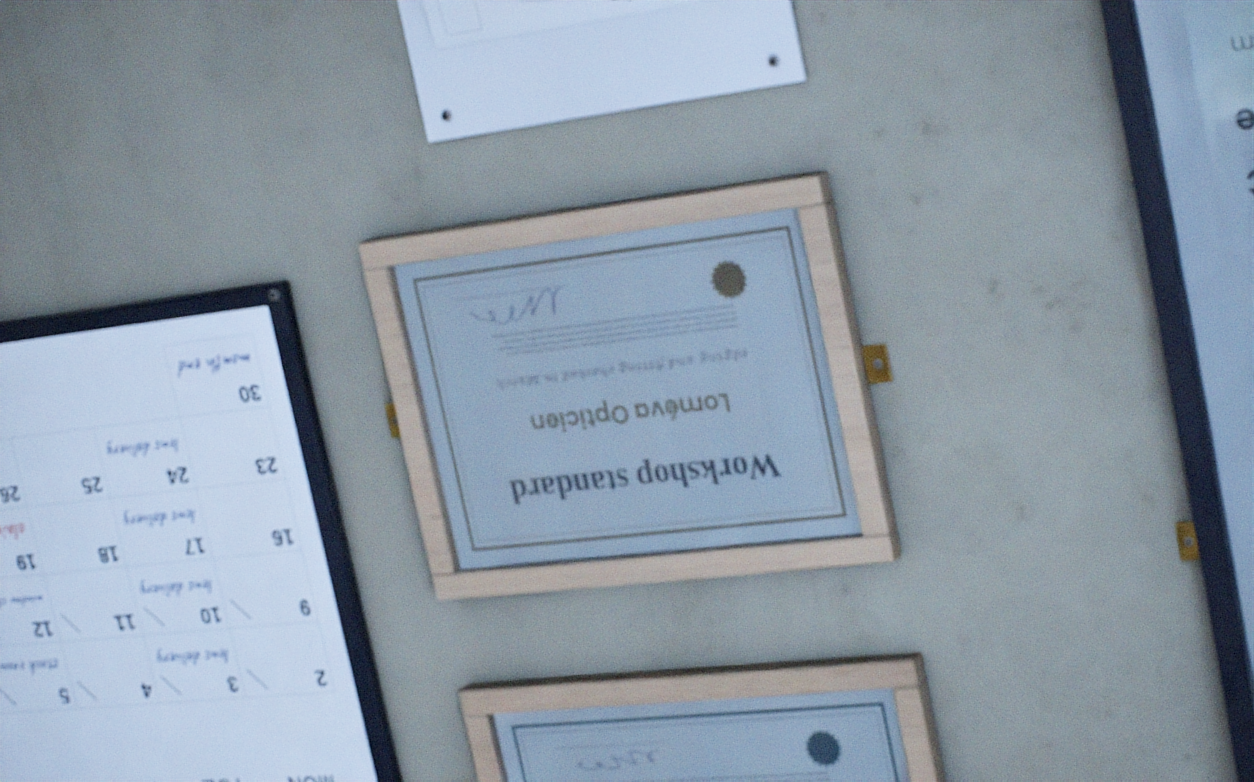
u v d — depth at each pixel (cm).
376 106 201.8
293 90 204.3
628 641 203.4
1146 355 183.1
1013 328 186.4
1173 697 187.6
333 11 201.5
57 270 216.3
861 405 190.2
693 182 193.3
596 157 195.8
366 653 211.5
